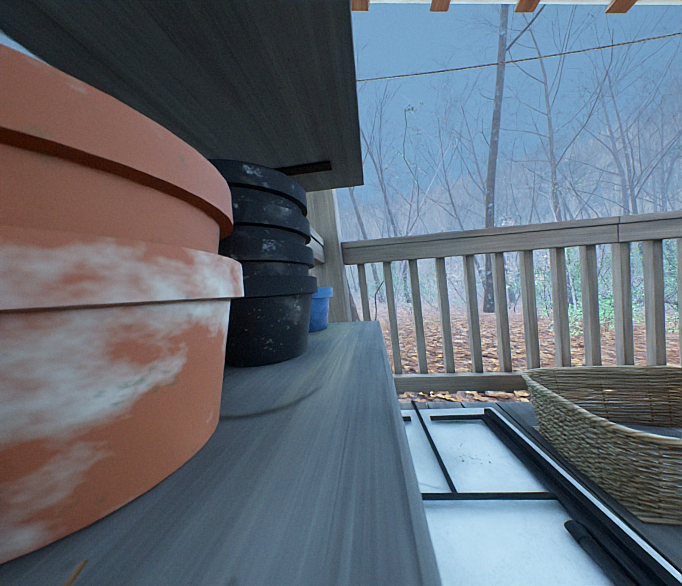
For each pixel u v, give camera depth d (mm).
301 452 82
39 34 153
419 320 960
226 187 95
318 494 65
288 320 192
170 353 70
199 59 175
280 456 81
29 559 53
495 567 375
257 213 167
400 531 53
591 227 824
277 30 160
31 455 50
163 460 72
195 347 78
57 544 56
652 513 463
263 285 169
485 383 911
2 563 52
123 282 54
